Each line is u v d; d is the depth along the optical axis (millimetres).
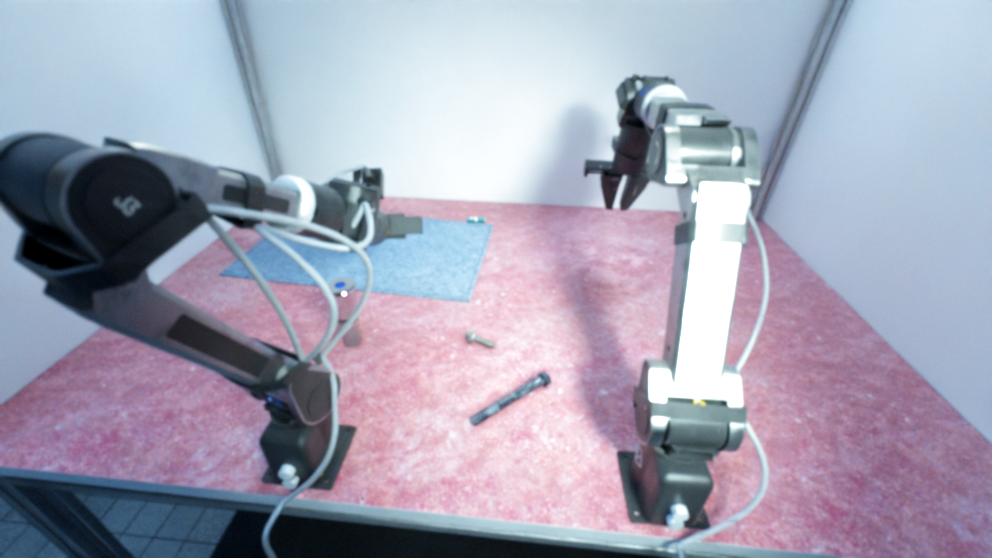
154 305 304
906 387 657
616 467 540
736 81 1000
